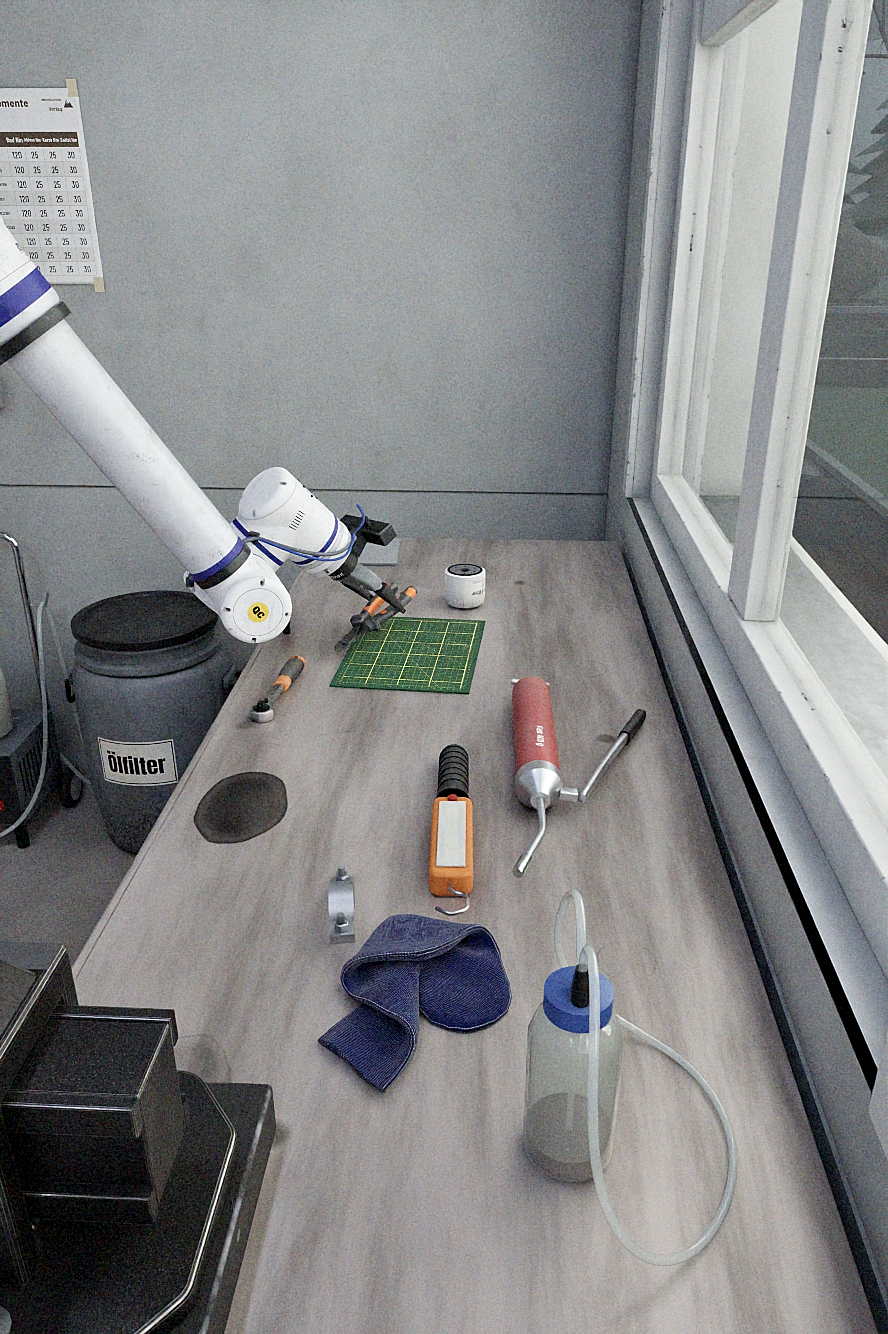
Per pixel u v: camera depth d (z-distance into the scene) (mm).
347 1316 673
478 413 2542
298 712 1481
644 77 2081
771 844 2067
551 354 2471
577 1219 738
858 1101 744
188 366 2531
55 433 2623
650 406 2123
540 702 1390
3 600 2835
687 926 1040
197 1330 615
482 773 1321
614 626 1789
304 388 2539
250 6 2196
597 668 1625
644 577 1907
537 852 1159
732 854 1162
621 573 2050
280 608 1397
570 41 2191
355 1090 845
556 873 1122
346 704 1505
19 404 2596
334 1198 753
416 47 2211
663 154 1922
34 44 2249
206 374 2537
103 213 2390
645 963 988
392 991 908
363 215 2361
